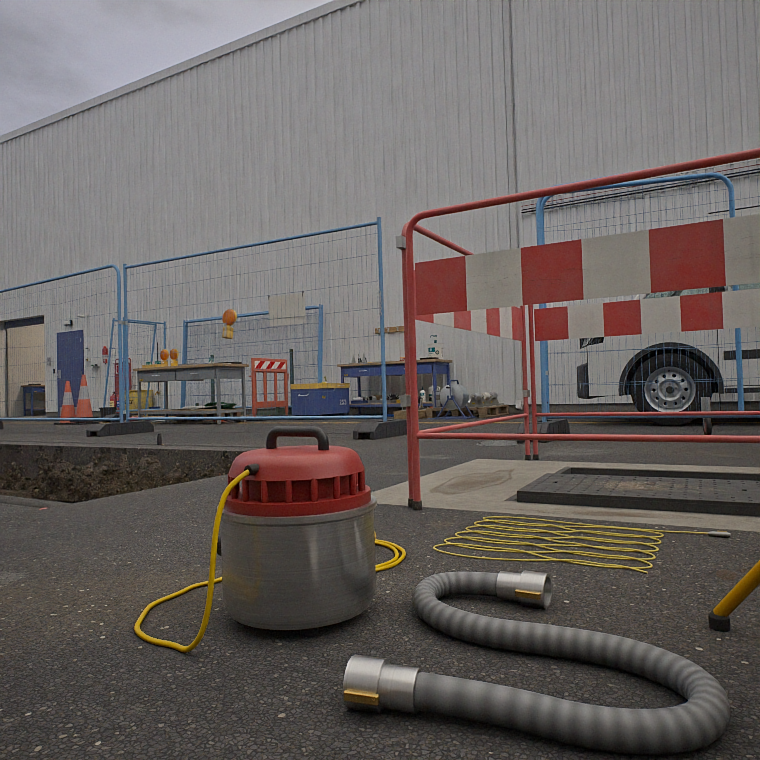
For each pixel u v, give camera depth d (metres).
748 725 0.714
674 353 5.909
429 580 1.154
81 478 5.206
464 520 1.875
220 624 1.079
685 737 0.650
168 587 1.298
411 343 2.072
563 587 1.224
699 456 3.321
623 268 1.751
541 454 3.646
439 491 2.424
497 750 0.679
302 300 5.977
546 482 2.318
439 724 0.736
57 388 15.020
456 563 1.414
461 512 1.998
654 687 0.810
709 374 5.761
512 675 0.856
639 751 0.653
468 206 1.976
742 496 1.922
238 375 9.169
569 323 3.309
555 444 4.249
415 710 0.750
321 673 0.879
